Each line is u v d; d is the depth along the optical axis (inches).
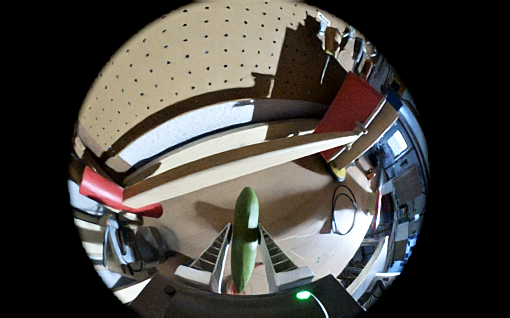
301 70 4.61
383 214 40.14
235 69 3.86
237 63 3.52
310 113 11.68
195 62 2.57
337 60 2.87
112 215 5.07
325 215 8.66
